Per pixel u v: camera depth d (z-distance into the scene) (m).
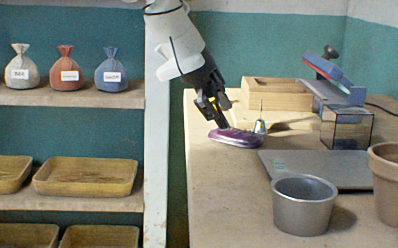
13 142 2.022
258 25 1.917
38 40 1.909
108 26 1.902
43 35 1.904
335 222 0.698
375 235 0.666
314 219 0.645
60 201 1.746
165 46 0.886
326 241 0.646
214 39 1.927
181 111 2.005
